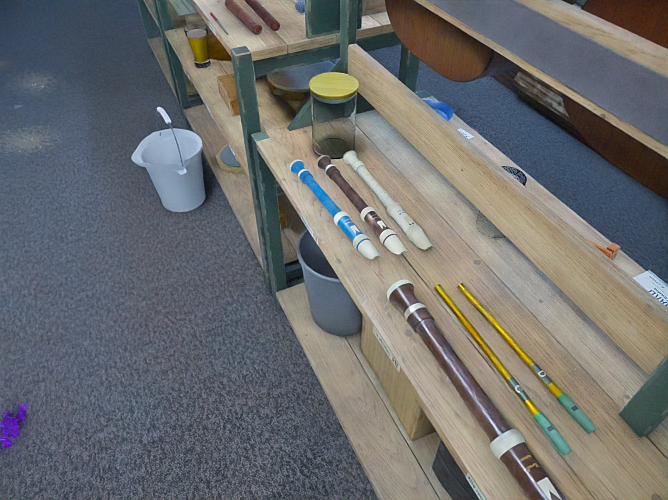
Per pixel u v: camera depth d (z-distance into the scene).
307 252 1.434
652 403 0.650
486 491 0.645
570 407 0.709
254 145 1.226
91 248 1.889
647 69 0.518
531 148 2.312
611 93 0.562
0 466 1.327
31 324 1.647
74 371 1.524
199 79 1.822
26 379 1.506
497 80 2.755
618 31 0.546
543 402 0.729
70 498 1.270
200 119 2.327
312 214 1.019
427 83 2.749
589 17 0.574
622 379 0.754
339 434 1.378
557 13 0.602
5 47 3.124
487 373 0.763
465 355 0.785
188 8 2.367
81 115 2.554
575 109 0.753
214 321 1.648
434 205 1.035
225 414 1.422
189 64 1.906
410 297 0.818
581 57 0.583
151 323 1.645
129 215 2.017
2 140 2.402
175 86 2.428
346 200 1.049
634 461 0.669
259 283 1.760
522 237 0.787
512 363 0.775
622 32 0.545
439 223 0.997
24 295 1.733
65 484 1.294
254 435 1.379
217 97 1.730
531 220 0.756
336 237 0.972
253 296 1.720
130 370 1.524
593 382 0.751
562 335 0.809
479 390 0.702
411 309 0.800
